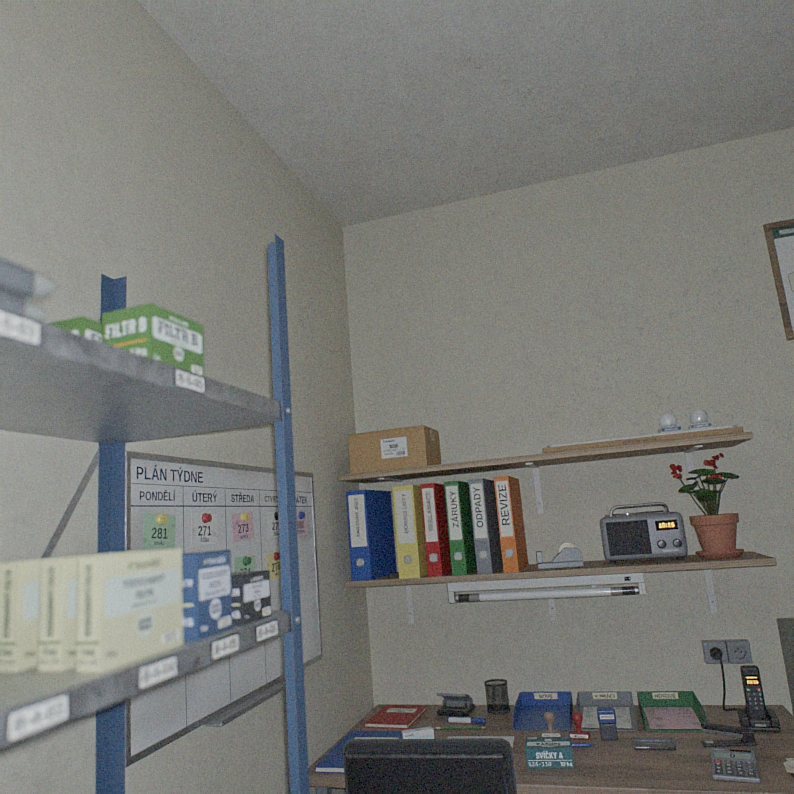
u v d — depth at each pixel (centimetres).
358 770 153.1
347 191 249.8
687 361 227.5
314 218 248.0
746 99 211.1
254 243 196.3
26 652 71.4
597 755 172.8
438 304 259.7
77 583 68.5
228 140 188.7
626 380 232.7
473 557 224.3
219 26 163.4
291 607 103.7
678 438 198.2
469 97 199.4
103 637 67.0
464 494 223.3
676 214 237.0
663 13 170.8
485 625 233.7
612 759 169.2
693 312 229.6
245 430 176.4
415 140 219.8
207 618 84.7
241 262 186.7
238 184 191.2
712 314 227.5
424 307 261.4
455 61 183.0
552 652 225.3
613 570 196.0
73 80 128.5
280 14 161.2
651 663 215.3
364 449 230.5
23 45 116.9
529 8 165.7
